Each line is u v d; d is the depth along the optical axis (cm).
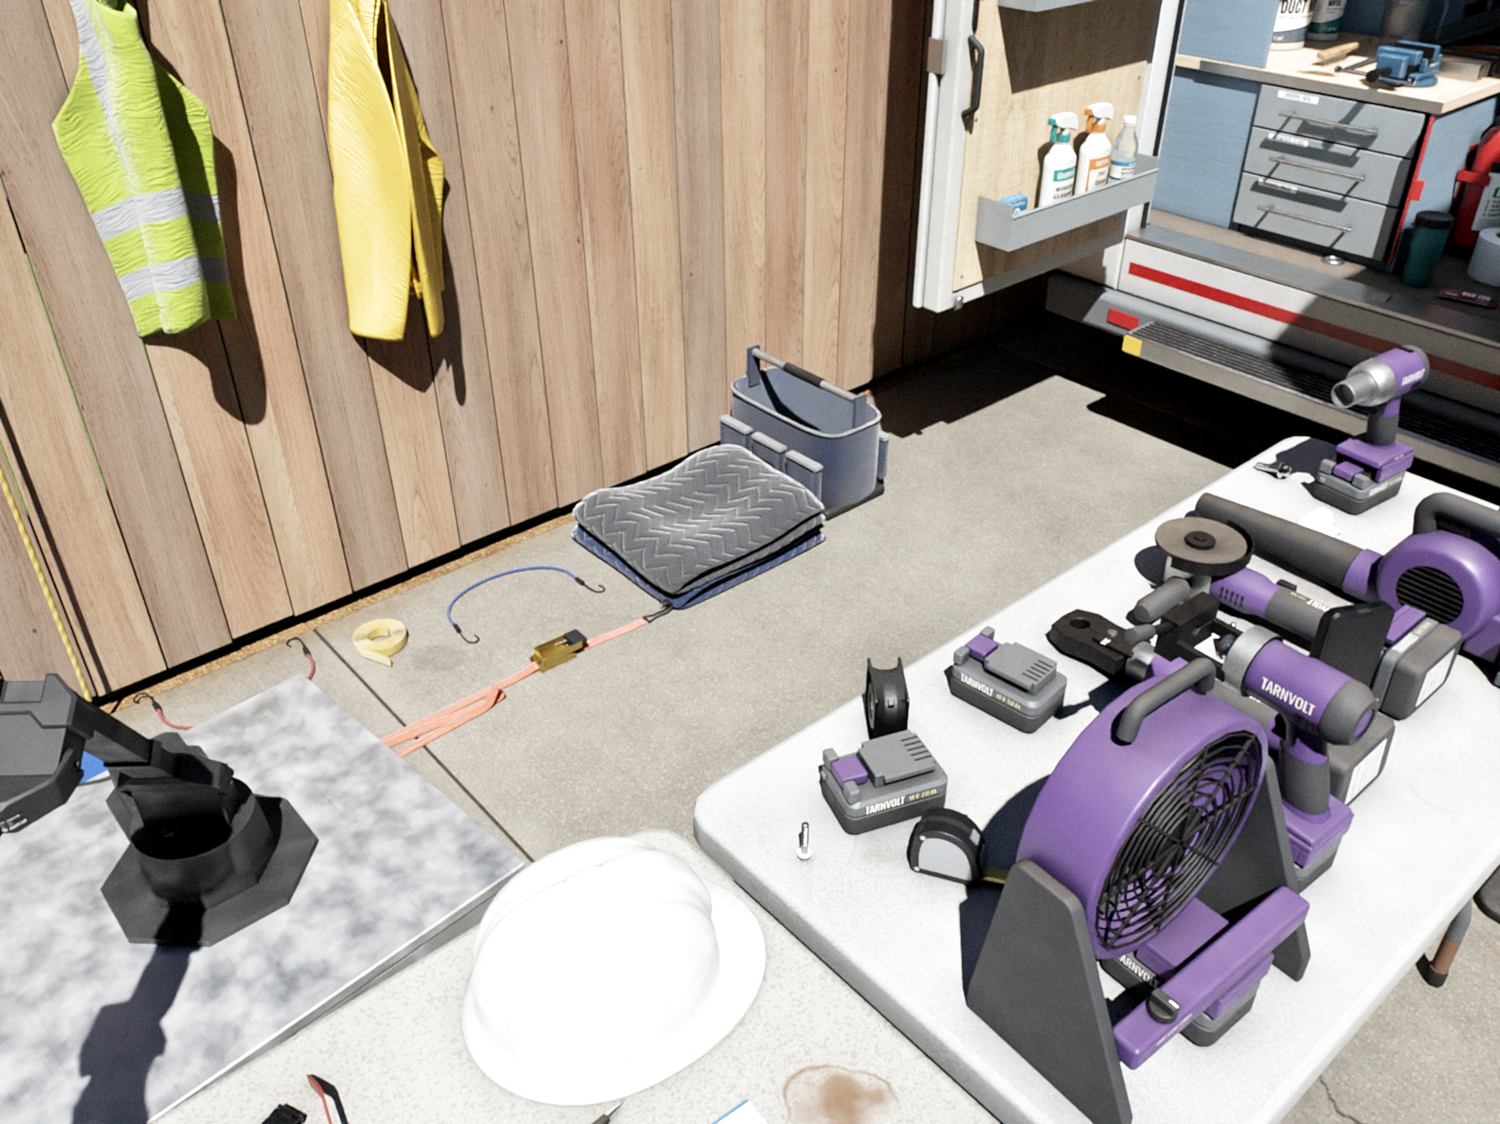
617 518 300.9
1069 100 294.8
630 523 298.8
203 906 127.3
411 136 241.3
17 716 96.7
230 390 248.2
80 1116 109.4
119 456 239.0
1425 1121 179.6
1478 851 125.4
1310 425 362.1
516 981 100.9
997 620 158.9
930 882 122.5
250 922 126.9
